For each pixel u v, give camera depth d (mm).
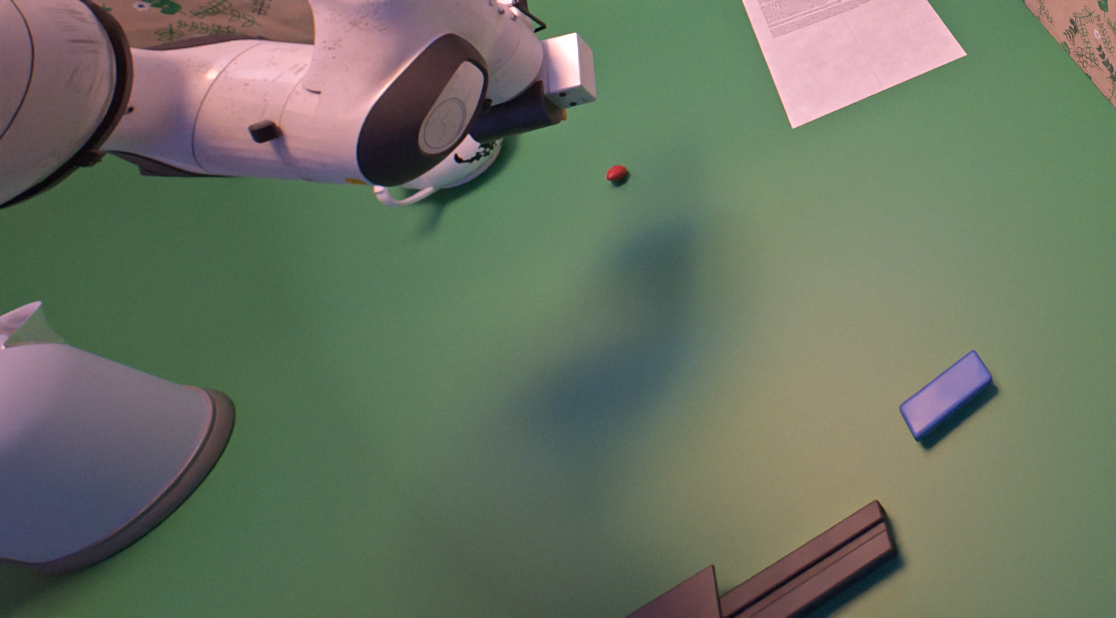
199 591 578
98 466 572
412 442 659
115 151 390
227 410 681
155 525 613
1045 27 1081
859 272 775
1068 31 1003
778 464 632
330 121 412
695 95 999
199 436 646
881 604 553
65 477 554
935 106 963
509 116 591
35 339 564
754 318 739
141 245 842
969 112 952
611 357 713
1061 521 590
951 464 626
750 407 671
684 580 570
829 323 731
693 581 534
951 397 640
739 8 1151
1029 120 936
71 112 255
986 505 601
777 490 616
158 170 417
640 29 1120
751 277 776
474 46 503
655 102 992
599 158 917
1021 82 992
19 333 554
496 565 583
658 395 683
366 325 751
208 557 596
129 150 389
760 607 530
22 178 249
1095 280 756
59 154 257
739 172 889
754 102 984
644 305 756
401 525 608
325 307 770
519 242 823
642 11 1156
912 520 595
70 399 558
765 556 580
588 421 667
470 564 584
